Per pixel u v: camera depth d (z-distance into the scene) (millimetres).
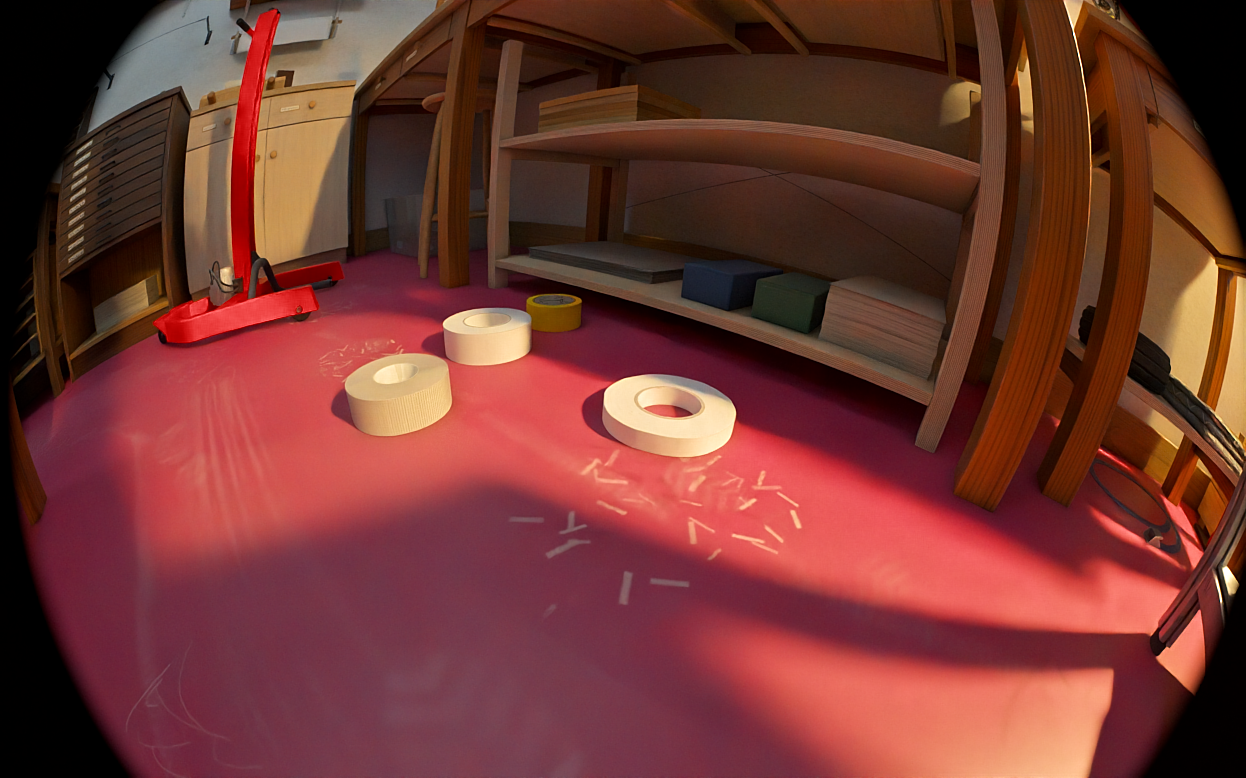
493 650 231
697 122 558
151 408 373
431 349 663
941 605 265
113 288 581
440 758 154
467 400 519
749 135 545
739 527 358
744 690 218
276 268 1282
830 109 840
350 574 257
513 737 178
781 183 1023
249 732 108
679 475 421
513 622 254
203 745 71
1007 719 146
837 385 666
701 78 1028
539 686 213
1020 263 655
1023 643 204
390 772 135
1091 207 438
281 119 945
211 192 830
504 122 852
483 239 2004
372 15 1114
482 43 755
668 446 443
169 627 129
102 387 376
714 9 709
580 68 1120
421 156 1843
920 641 236
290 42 816
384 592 252
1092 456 322
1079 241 215
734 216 1156
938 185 485
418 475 378
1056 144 190
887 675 215
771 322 658
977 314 395
